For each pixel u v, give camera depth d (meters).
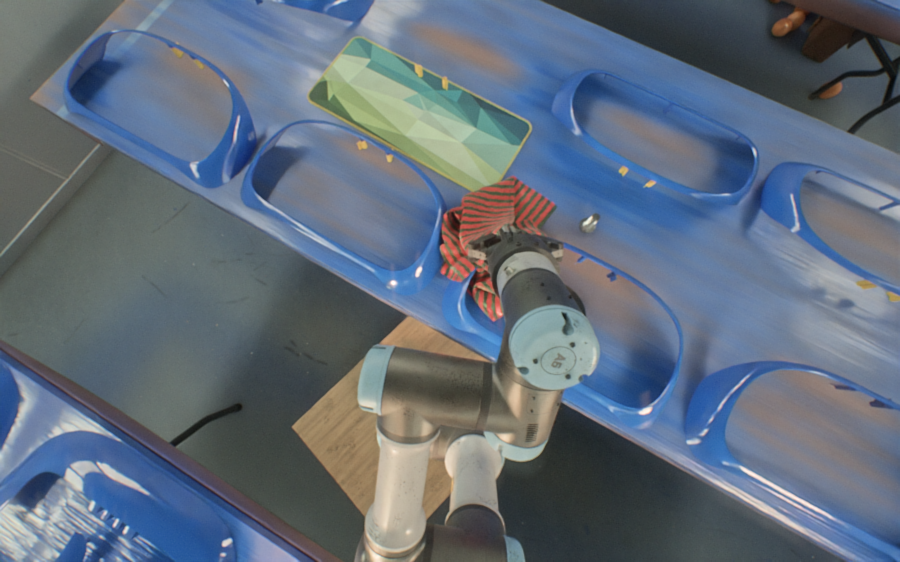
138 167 1.549
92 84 0.755
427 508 0.716
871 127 1.611
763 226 0.686
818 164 0.718
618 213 0.691
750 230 0.684
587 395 0.587
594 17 1.750
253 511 0.603
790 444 0.595
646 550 1.217
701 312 0.646
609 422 0.602
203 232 1.480
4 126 1.243
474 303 0.649
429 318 0.642
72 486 0.576
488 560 0.347
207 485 0.600
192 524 0.542
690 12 1.760
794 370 0.623
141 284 1.427
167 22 0.794
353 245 0.674
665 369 0.623
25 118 1.281
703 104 0.750
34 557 0.552
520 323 0.252
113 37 0.784
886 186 0.707
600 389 0.614
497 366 0.300
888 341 0.636
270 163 0.713
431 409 0.292
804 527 0.566
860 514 0.571
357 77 0.759
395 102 0.745
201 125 0.733
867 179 0.710
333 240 0.676
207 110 0.741
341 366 1.356
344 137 0.728
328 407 0.760
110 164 1.552
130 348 1.368
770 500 0.575
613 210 0.693
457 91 0.752
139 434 0.632
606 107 0.747
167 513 0.540
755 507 0.581
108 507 0.529
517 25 0.796
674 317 0.585
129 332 1.382
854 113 1.628
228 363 1.356
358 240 0.676
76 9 1.263
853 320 0.644
